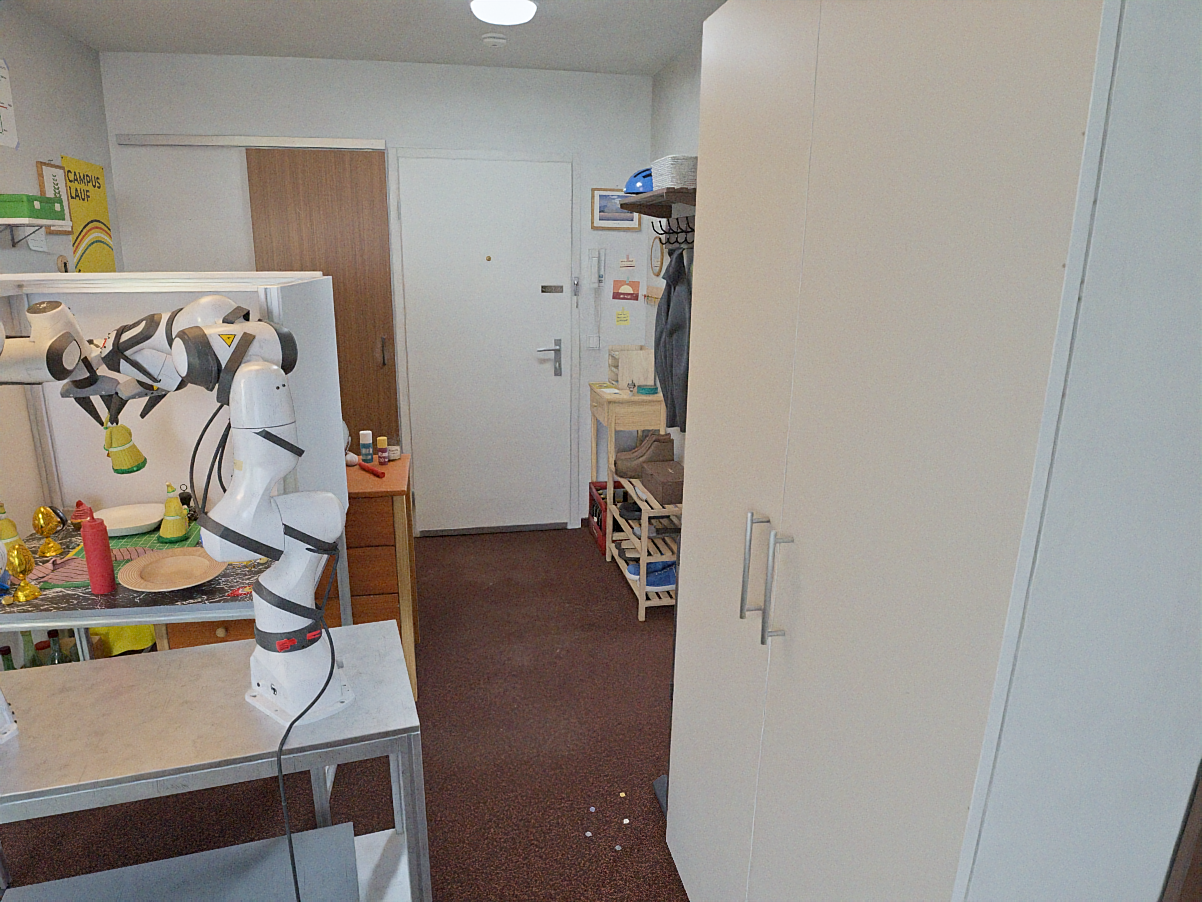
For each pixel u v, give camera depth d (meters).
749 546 1.248
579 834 2.073
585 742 2.474
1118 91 0.589
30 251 2.733
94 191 3.272
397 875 1.733
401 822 1.854
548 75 3.746
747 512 1.236
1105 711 0.772
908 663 0.874
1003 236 0.695
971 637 0.763
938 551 0.812
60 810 1.181
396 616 2.585
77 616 1.639
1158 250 0.636
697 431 1.586
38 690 1.427
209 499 2.273
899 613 0.889
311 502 1.393
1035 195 0.653
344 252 3.738
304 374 1.754
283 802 1.276
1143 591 0.738
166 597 1.709
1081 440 0.672
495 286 3.944
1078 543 0.703
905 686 0.881
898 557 0.887
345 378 3.901
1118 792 0.811
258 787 2.224
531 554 4.021
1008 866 0.805
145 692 1.435
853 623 0.994
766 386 1.236
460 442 4.126
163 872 1.590
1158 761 0.812
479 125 3.744
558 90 3.774
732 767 1.457
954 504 0.783
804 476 1.117
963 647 0.776
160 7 2.733
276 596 1.374
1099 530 0.704
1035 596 0.709
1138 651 0.759
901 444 0.873
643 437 4.326
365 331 3.859
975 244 0.733
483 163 3.771
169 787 1.234
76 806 1.188
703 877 1.657
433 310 3.913
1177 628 0.762
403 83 3.624
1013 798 0.778
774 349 1.200
